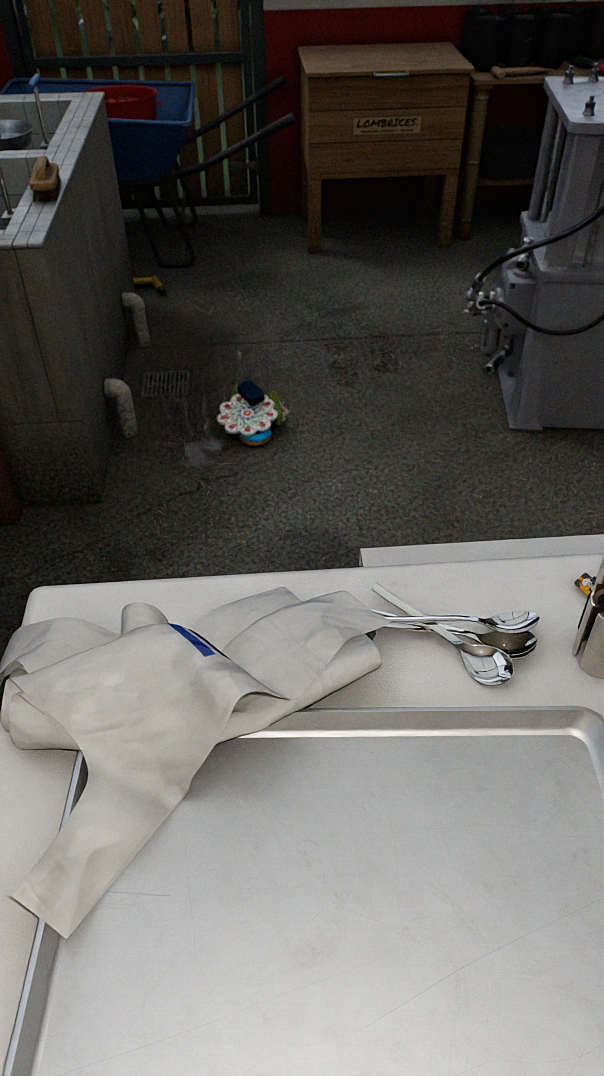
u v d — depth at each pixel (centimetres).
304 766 60.0
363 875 53.8
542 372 225.7
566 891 52.9
